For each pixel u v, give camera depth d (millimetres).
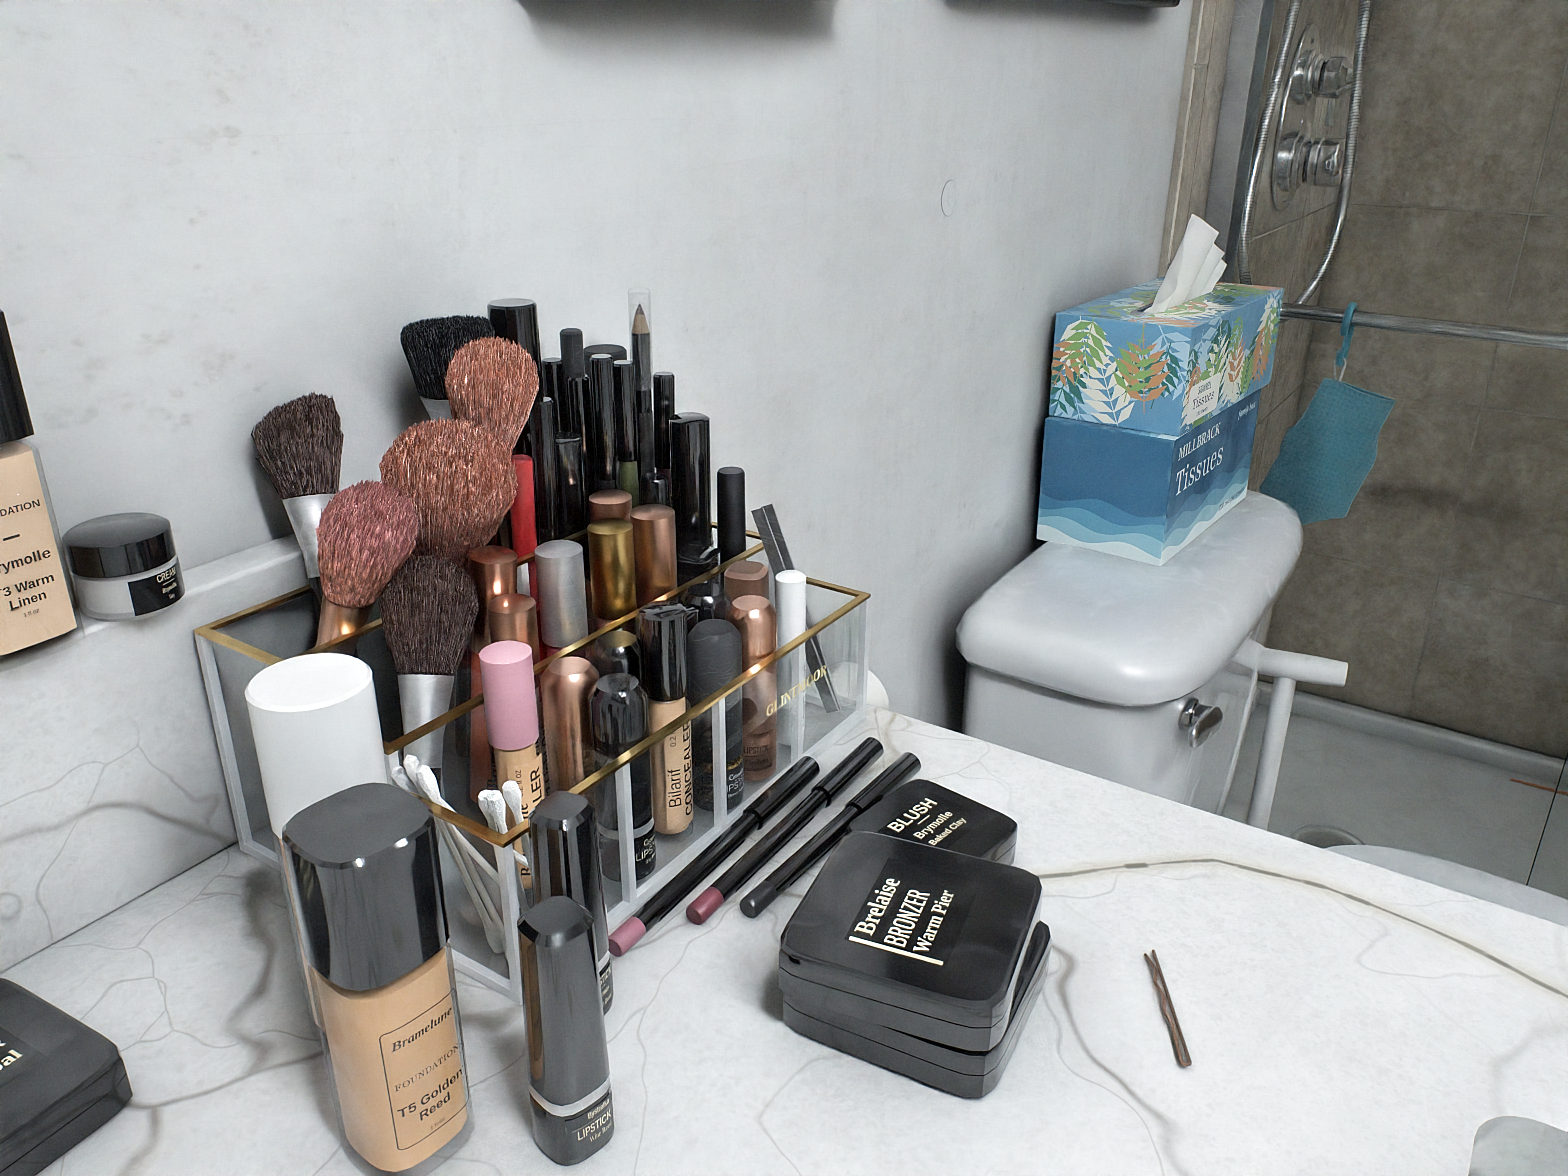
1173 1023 367
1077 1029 364
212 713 425
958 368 930
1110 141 1092
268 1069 348
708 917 407
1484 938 404
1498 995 379
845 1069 349
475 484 411
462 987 379
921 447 907
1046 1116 334
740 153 640
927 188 823
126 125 377
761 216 669
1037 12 904
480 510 412
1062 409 1076
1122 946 399
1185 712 962
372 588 395
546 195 531
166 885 424
